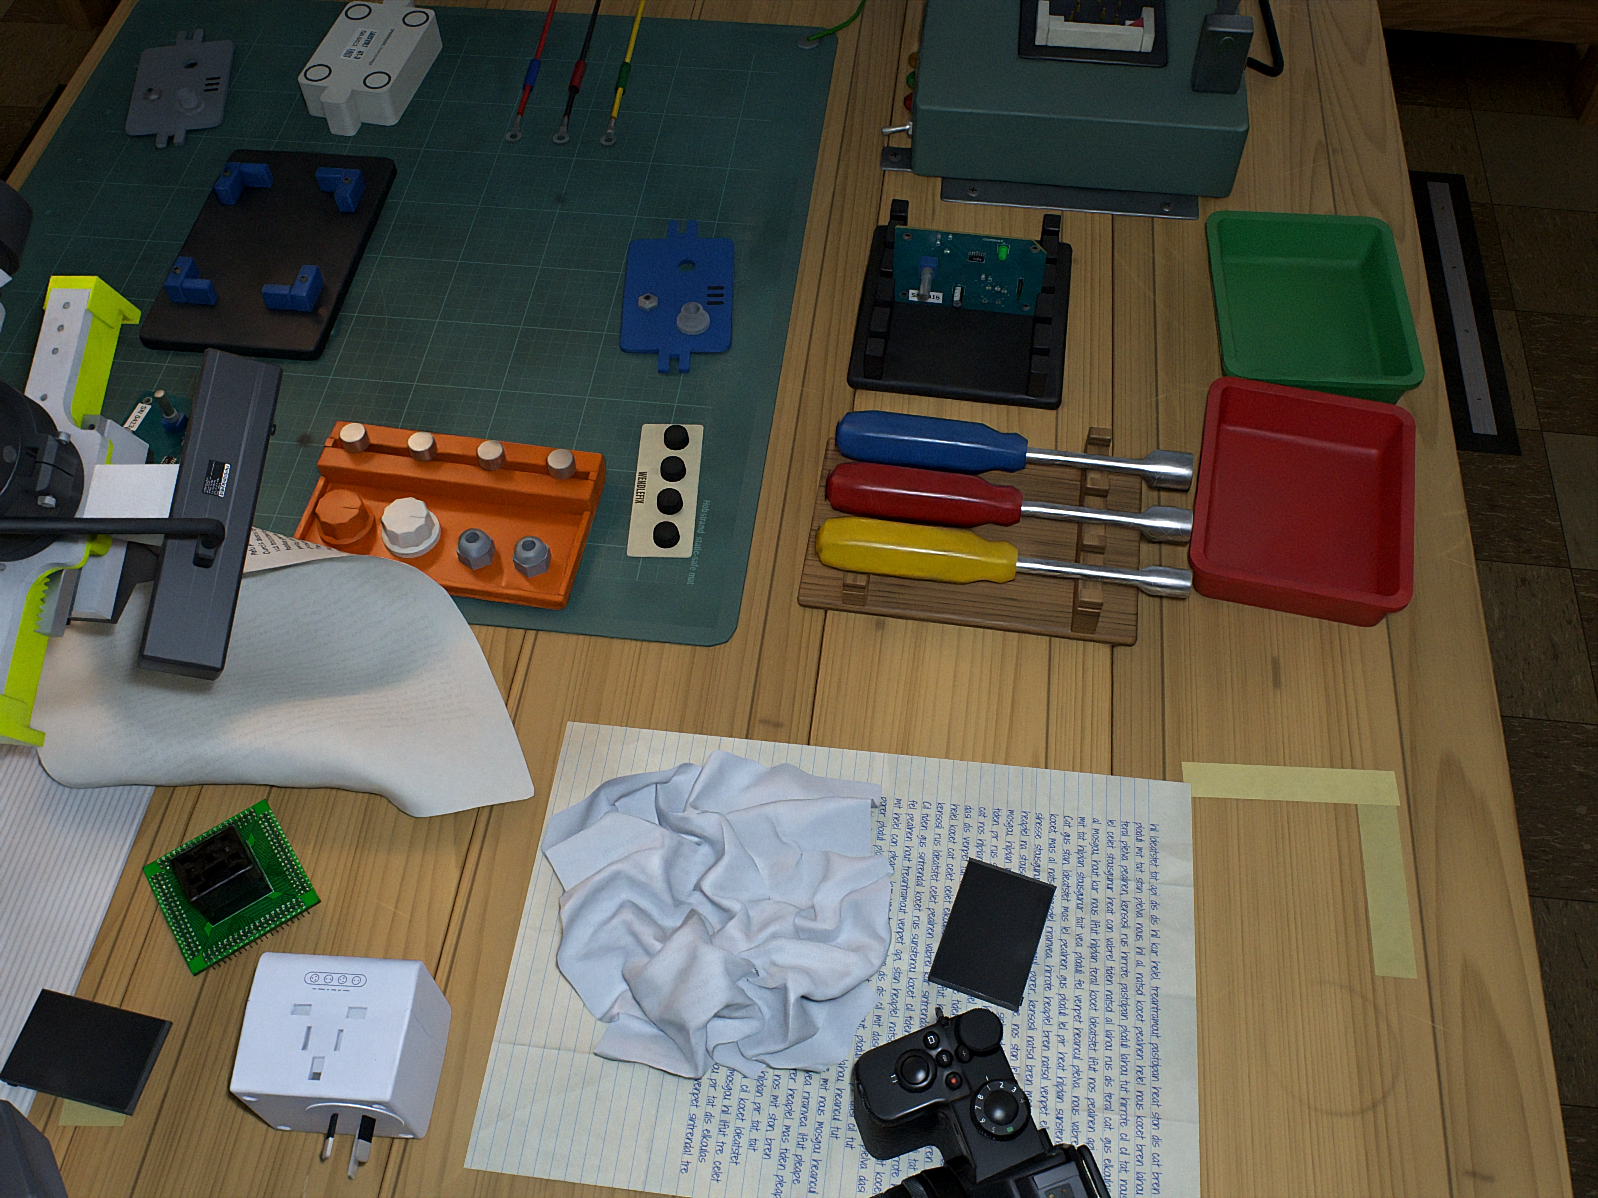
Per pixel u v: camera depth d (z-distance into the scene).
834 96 0.977
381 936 0.654
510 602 0.749
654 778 0.669
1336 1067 0.615
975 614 0.736
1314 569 0.754
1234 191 0.920
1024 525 0.766
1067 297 0.857
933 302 0.851
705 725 0.712
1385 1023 0.625
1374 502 0.776
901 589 0.745
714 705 0.718
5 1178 0.331
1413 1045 0.619
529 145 0.951
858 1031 0.626
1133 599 0.739
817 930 0.632
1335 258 0.875
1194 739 0.703
